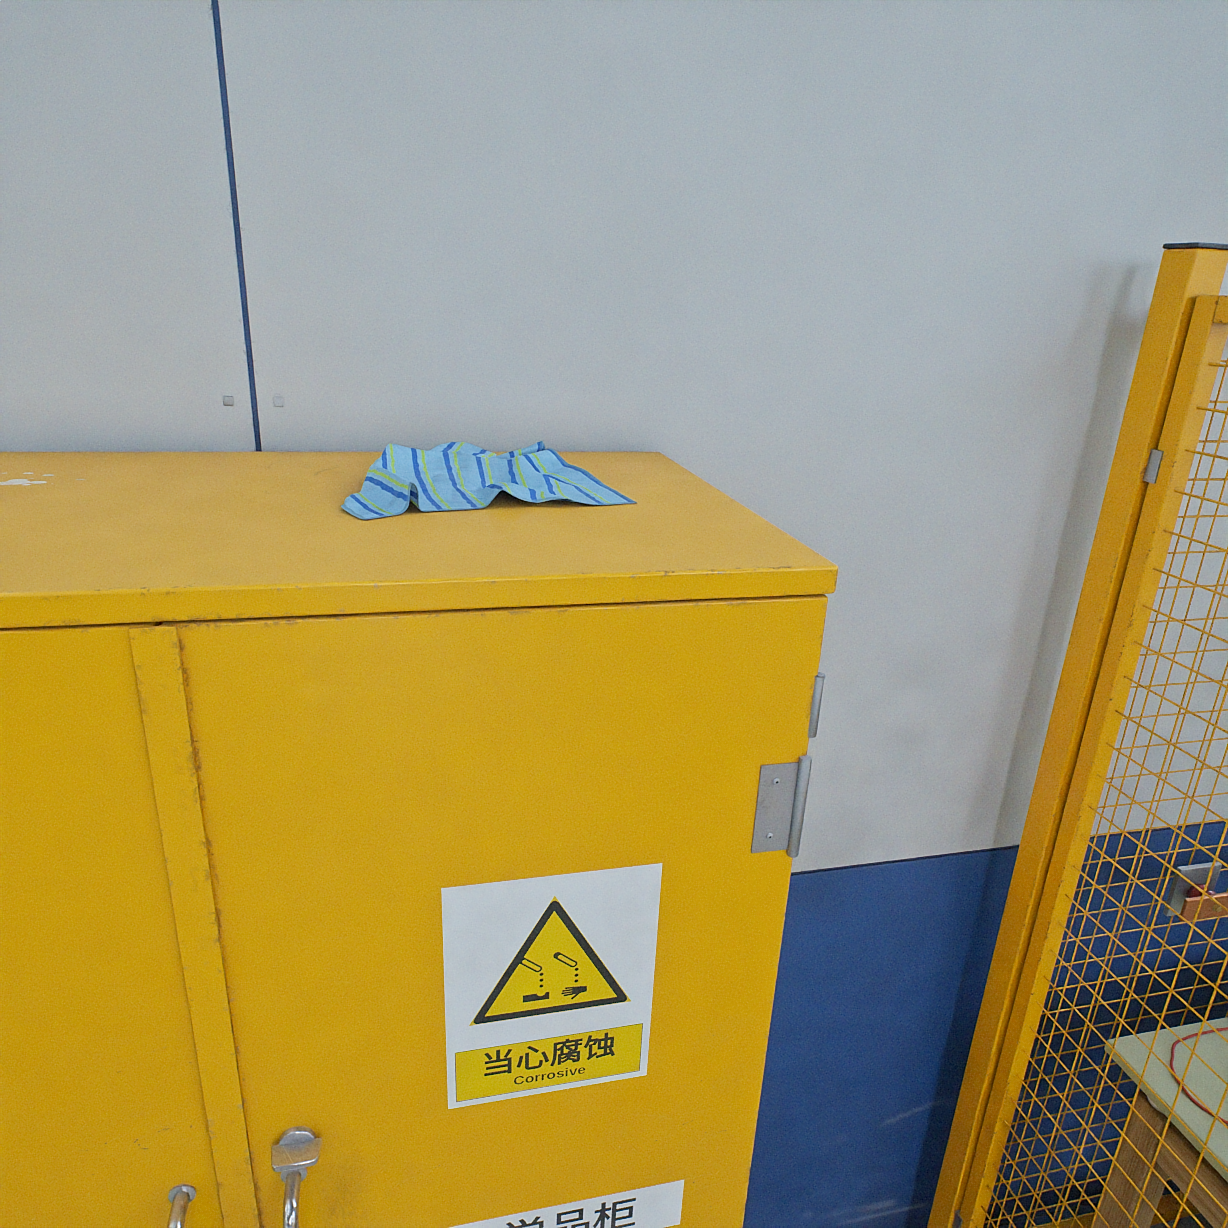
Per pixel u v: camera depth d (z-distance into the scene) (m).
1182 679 1.391
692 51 0.914
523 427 1.009
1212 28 1.035
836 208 1.006
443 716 0.601
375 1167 0.730
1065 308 1.117
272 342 0.918
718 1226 0.861
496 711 0.609
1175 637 1.356
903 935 1.445
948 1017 1.543
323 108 0.856
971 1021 1.561
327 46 0.839
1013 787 1.387
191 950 0.613
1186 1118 1.260
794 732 0.675
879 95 0.973
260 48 0.828
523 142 0.907
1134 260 1.116
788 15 0.924
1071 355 1.143
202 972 0.621
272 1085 0.676
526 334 0.974
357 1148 0.718
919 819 1.364
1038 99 1.016
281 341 0.919
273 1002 0.649
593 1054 0.742
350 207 0.891
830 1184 1.630
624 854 0.677
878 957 1.449
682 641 0.624
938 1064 1.582
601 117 0.916
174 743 0.558
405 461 0.811
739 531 0.708
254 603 0.542
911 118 0.990
